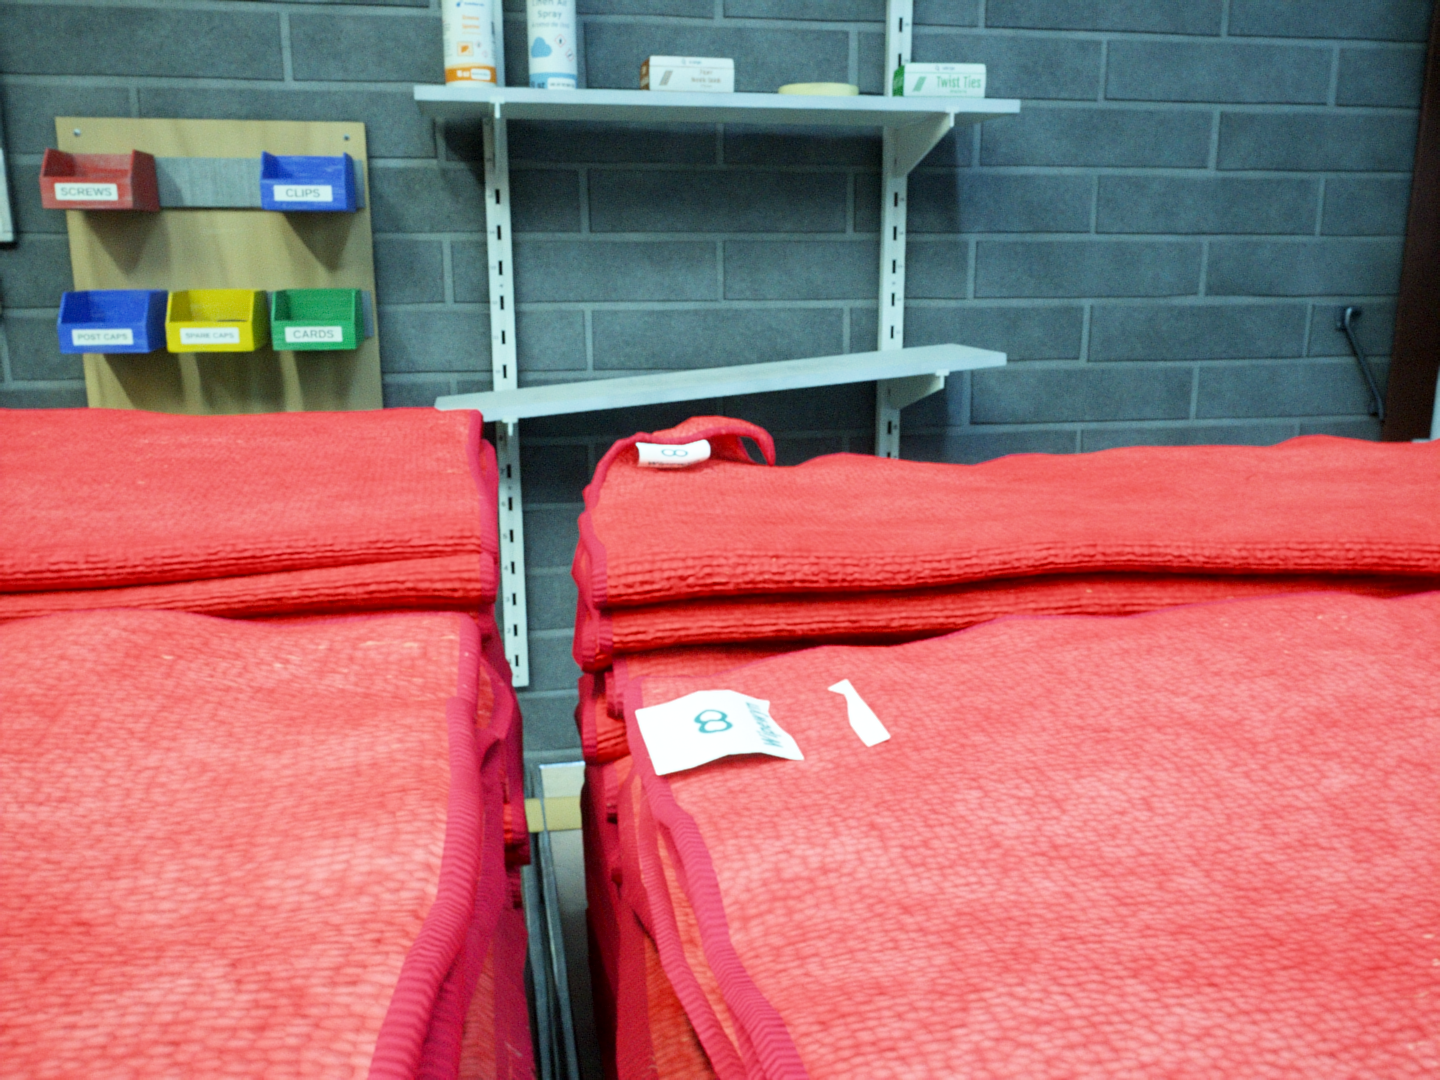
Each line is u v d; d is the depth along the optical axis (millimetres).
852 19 1832
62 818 159
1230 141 1988
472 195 1785
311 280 1755
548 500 1902
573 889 567
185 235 1711
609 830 349
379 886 134
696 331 1890
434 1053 118
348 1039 106
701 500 377
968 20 1865
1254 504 367
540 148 1788
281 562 304
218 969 117
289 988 112
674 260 1860
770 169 1860
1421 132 2035
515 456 1855
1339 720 222
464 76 1613
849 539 322
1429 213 2068
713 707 231
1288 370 2098
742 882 177
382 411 475
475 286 1813
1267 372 2092
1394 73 2016
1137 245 1996
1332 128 2016
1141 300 2021
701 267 1870
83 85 1661
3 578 293
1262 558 324
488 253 1806
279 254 1739
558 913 543
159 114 1684
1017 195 1939
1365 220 2064
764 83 1828
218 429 419
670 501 373
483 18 1606
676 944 177
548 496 1901
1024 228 1953
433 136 1756
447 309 1815
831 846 184
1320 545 326
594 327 1859
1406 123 2040
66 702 192
